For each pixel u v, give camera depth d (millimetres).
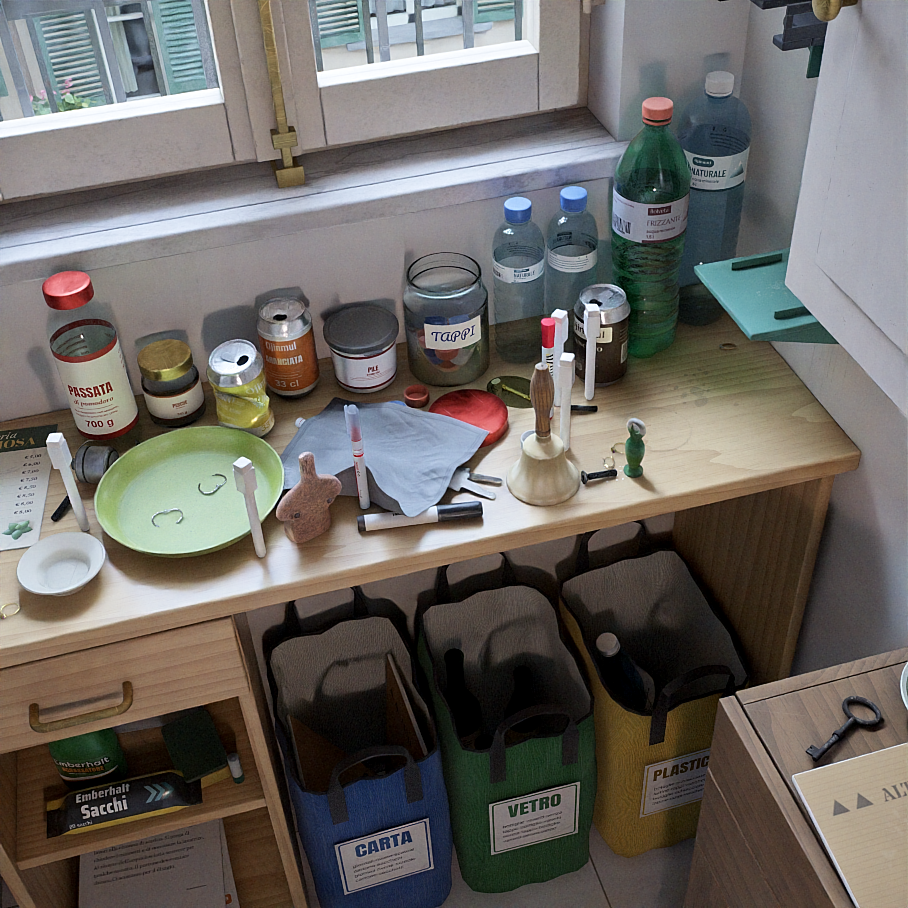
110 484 1306
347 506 1290
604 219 1486
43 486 1337
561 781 1653
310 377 1424
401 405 1390
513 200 1356
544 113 1484
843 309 933
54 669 1197
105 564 1241
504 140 1433
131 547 1215
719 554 1712
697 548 1794
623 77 1368
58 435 1199
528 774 1620
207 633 1224
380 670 1854
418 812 1614
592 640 1933
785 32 981
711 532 1724
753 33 1359
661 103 1280
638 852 1839
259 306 1432
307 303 1448
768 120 1368
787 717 1054
